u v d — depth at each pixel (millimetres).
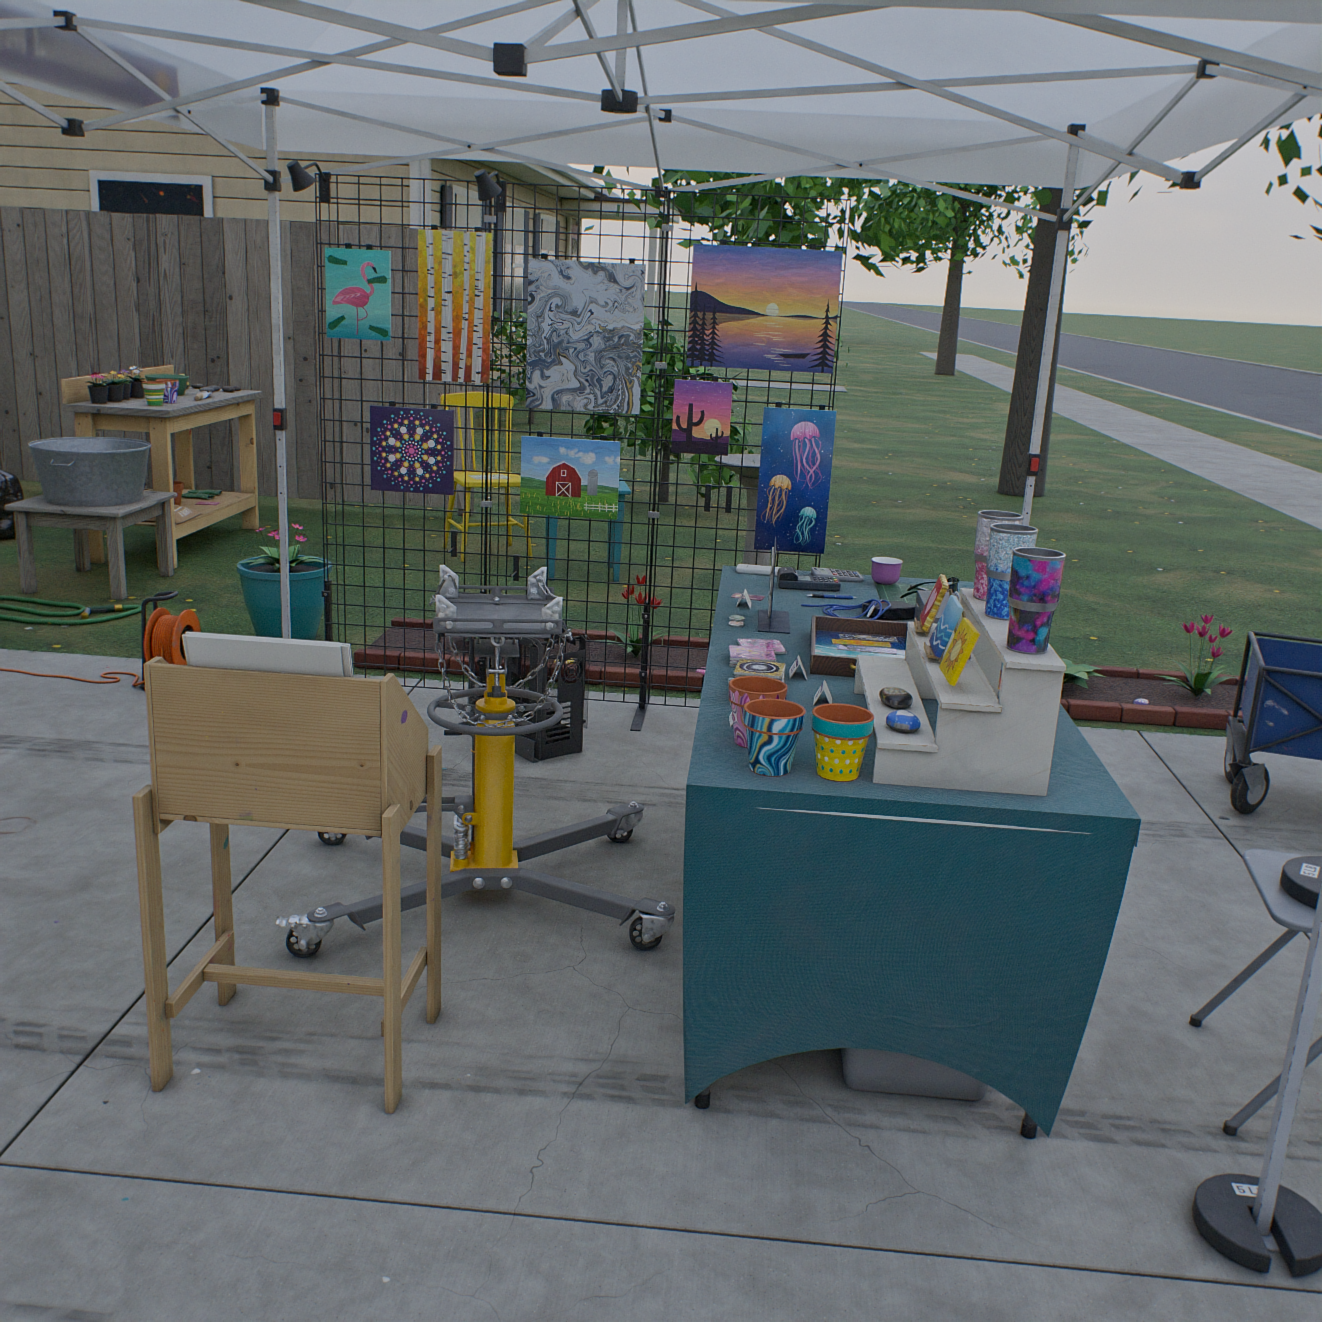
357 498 8695
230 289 8380
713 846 2277
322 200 4519
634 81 4239
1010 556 2438
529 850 3507
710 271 4470
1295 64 2656
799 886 2300
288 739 2363
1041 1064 2439
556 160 4561
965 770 2269
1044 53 3646
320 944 3061
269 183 4585
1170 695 5385
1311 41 2583
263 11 3684
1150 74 3059
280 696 2341
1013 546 2432
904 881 2278
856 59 3088
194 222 8282
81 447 6443
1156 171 3105
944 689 2302
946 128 4435
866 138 4463
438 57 4228
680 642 5723
